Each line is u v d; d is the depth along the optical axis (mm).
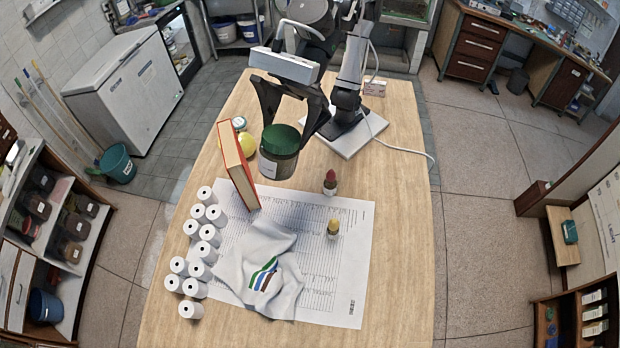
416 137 777
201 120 2052
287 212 639
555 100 2015
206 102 2188
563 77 1728
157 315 477
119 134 1557
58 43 1040
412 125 807
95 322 1066
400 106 860
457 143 1879
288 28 2175
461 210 1546
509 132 1971
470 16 1651
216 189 679
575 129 2075
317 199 659
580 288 712
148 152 1871
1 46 495
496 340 1030
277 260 518
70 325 924
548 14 1622
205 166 724
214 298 514
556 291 1116
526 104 2252
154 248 1417
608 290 640
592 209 984
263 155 412
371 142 765
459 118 2048
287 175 442
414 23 1897
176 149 1876
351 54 596
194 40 2274
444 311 1189
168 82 1940
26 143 813
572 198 1162
